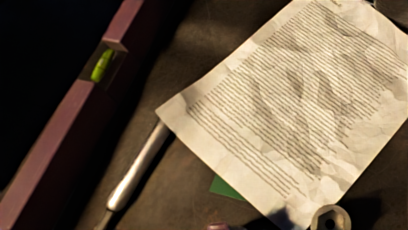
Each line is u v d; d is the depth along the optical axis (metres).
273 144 0.411
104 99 0.411
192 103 0.429
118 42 0.418
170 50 0.471
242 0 0.508
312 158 0.404
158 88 0.447
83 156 0.396
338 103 0.434
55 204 0.372
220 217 0.380
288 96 0.438
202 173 0.401
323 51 0.469
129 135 0.420
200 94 0.437
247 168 0.399
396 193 0.391
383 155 0.410
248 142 0.412
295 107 0.431
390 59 0.459
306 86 0.444
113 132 0.422
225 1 0.507
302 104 0.433
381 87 0.445
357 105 0.433
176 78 0.453
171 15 0.496
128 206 0.385
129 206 0.385
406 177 0.399
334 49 0.470
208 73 0.452
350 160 0.403
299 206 0.381
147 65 0.461
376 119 0.426
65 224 0.377
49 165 0.356
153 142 0.399
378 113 0.429
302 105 0.433
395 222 0.378
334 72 0.451
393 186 0.395
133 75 0.451
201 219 0.380
